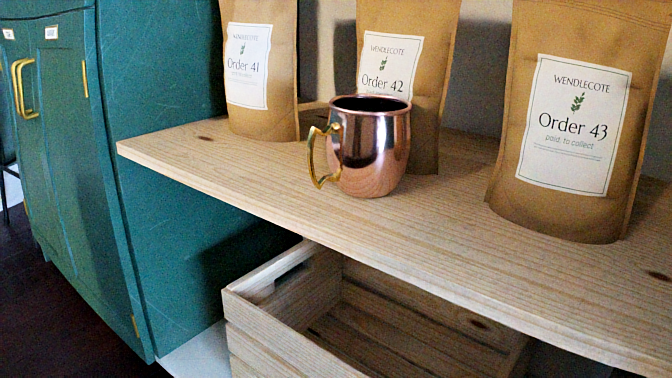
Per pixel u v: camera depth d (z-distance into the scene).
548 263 0.349
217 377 0.733
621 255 0.360
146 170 0.645
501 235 0.389
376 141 0.405
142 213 0.659
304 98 0.865
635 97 0.327
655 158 0.527
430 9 0.458
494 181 0.438
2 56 0.884
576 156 0.352
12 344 0.848
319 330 0.835
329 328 0.840
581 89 0.339
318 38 0.806
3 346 0.842
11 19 0.815
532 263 0.349
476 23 0.625
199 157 0.545
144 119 0.620
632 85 0.327
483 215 0.424
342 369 0.516
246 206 0.451
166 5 0.596
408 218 0.413
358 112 0.398
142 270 0.685
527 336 0.565
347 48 0.774
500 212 0.422
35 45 0.684
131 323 0.731
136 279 0.696
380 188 0.433
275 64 0.565
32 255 1.198
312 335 0.834
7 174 1.436
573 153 0.353
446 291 0.329
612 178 0.347
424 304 0.775
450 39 0.455
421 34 0.460
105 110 0.576
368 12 0.516
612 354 0.260
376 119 0.399
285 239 0.965
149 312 0.717
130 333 0.755
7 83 0.918
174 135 0.624
